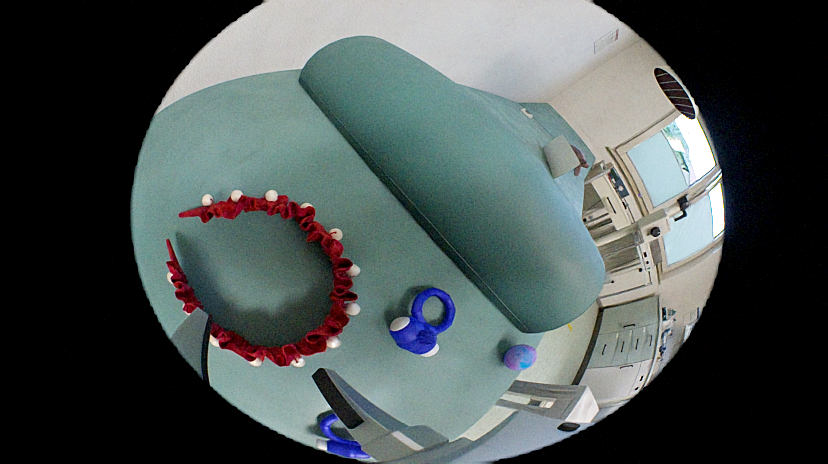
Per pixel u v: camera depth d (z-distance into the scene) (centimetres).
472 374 13.7
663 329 69.1
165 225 6.0
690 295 63.5
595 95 101.6
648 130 86.1
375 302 13.7
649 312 95.9
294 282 11.4
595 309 166.1
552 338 106.7
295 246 12.6
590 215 153.8
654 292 112.7
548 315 16.0
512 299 17.1
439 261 18.4
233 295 8.3
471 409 11.1
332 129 19.1
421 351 11.3
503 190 15.4
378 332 12.6
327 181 16.3
